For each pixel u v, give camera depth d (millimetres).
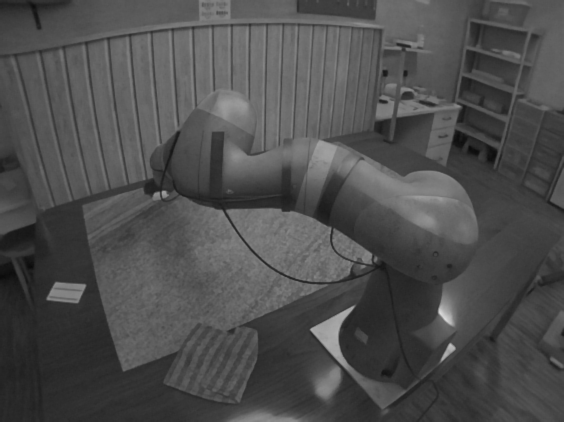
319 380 724
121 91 1206
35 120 1054
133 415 614
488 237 1196
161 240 1114
